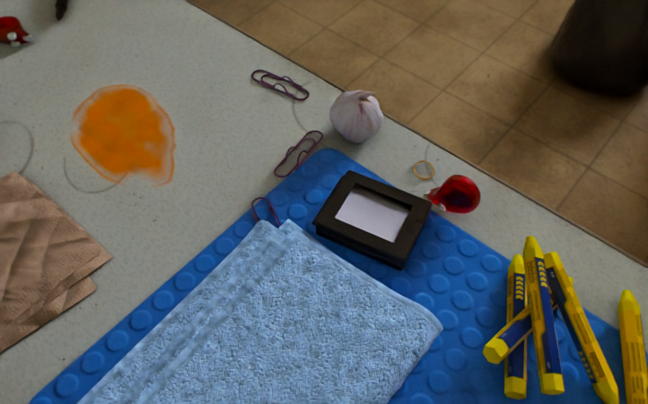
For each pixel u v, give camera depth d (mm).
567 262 460
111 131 547
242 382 383
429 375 400
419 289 441
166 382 383
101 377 400
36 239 469
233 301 419
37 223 478
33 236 471
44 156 529
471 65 1740
